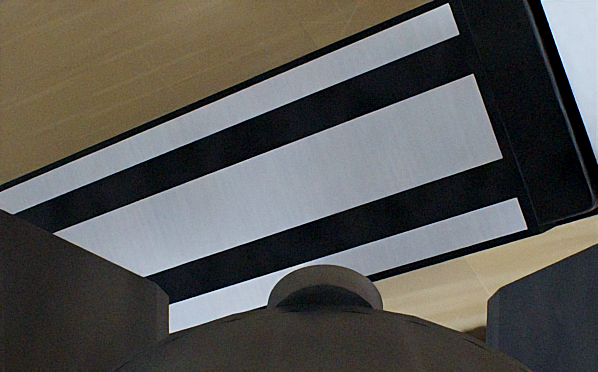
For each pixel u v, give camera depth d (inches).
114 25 13.54
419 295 12.12
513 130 9.77
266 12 12.48
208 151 11.40
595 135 9.55
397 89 10.26
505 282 11.61
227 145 11.28
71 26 13.86
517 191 9.86
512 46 9.65
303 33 12.29
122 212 12.08
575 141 9.54
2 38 14.45
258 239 11.28
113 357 7.21
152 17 13.25
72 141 14.16
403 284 12.20
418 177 10.30
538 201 9.76
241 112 11.13
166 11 13.13
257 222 11.25
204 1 12.85
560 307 6.83
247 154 11.18
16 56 14.38
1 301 5.71
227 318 4.53
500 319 7.88
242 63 12.74
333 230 10.84
